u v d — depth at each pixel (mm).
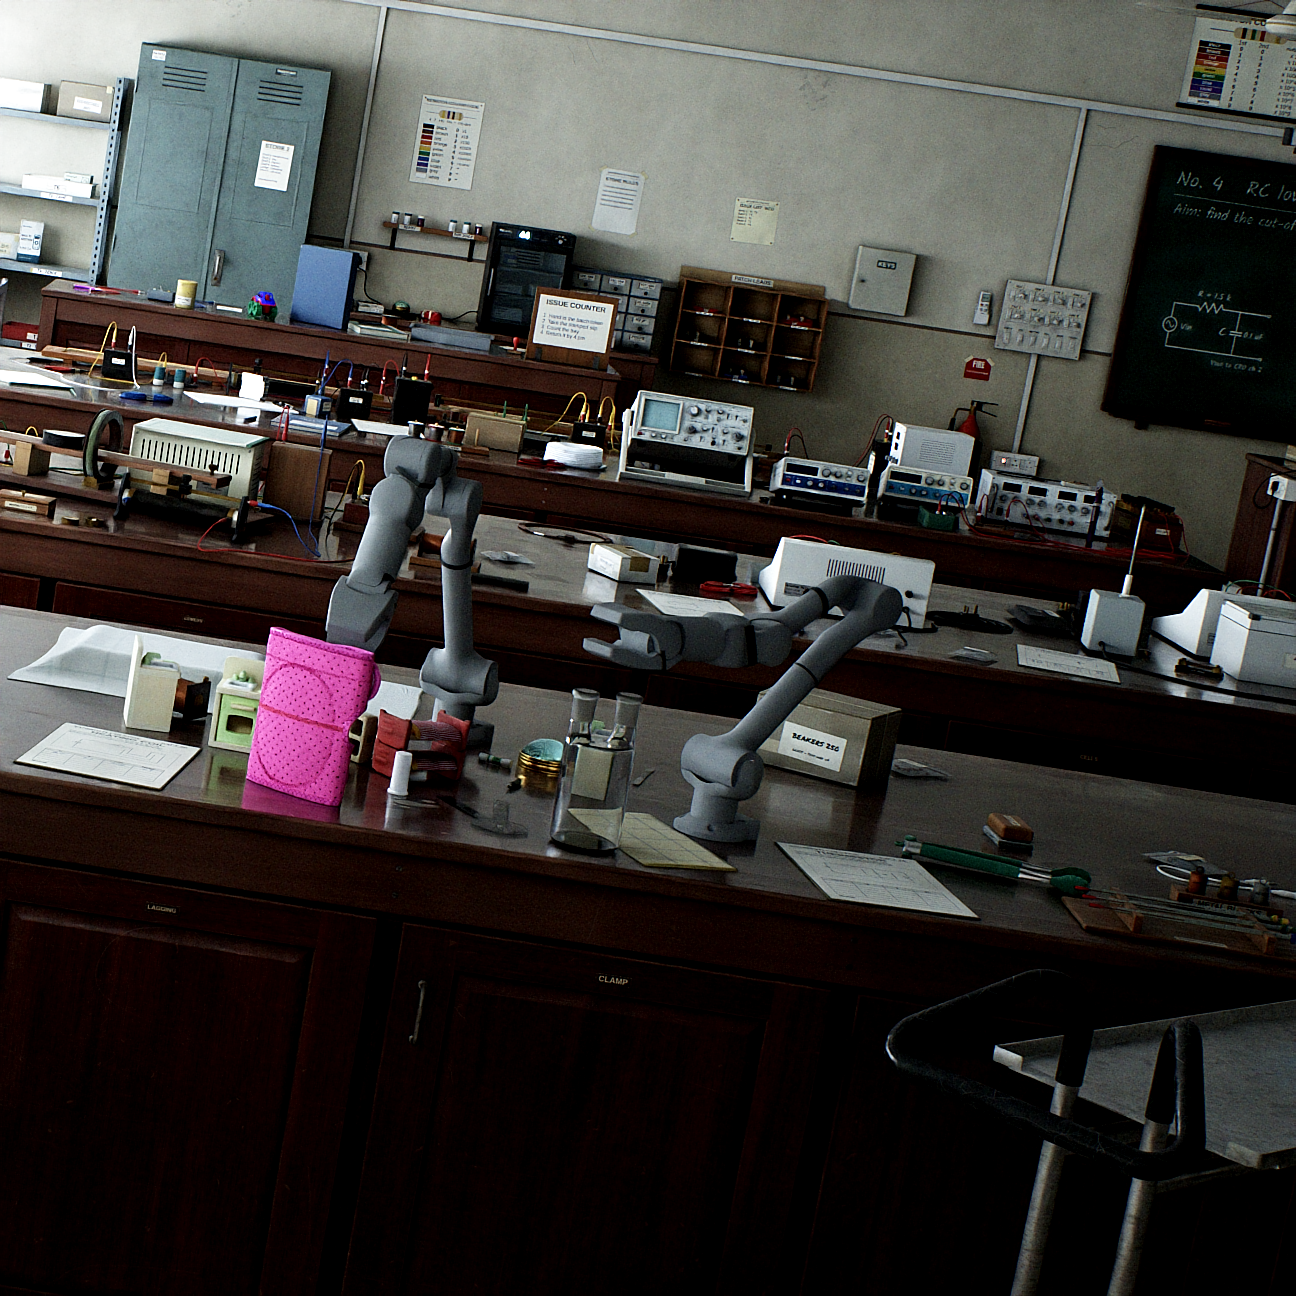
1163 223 14271
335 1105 4200
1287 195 14209
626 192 14441
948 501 8914
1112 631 6704
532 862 4114
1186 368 14382
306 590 6394
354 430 9032
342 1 14377
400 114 14452
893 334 14473
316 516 6952
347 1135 4228
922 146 14309
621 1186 4191
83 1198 4249
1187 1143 3010
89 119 14238
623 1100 4169
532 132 14423
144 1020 4196
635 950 4145
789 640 4350
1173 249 14289
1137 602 6686
